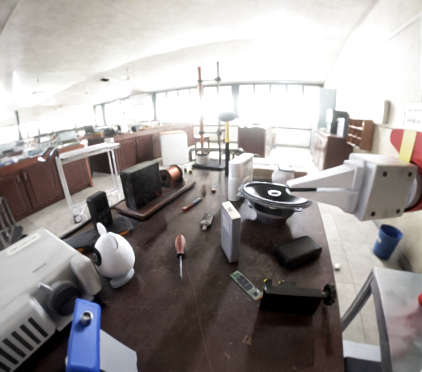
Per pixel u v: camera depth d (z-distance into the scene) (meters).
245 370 0.189
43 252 0.276
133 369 0.177
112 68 5.073
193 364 0.201
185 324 0.264
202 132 1.073
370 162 0.160
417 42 0.894
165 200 0.661
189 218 0.585
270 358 0.201
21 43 1.969
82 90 6.928
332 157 3.114
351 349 0.625
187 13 2.416
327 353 0.189
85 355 0.115
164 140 4.364
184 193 0.767
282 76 5.459
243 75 5.800
